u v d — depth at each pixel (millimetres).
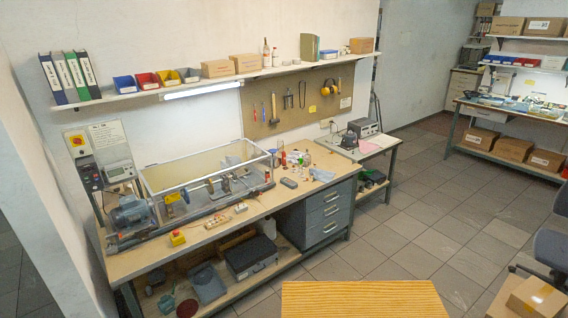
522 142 3795
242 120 2457
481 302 2240
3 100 1098
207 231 1791
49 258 1229
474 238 2842
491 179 3765
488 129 4151
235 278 2246
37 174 1209
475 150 4063
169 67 1988
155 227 1736
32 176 1116
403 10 4172
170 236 1685
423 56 4885
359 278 2464
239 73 2095
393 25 4159
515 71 3743
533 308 1678
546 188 3557
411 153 4465
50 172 1513
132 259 1605
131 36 1795
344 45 2760
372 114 4770
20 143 1117
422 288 1462
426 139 4903
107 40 1731
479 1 5327
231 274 2310
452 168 4040
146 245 1698
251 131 2547
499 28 3622
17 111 1266
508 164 3734
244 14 2166
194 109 2198
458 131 5169
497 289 2337
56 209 1329
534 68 3453
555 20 3200
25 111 1442
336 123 3215
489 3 5104
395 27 4200
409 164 4165
